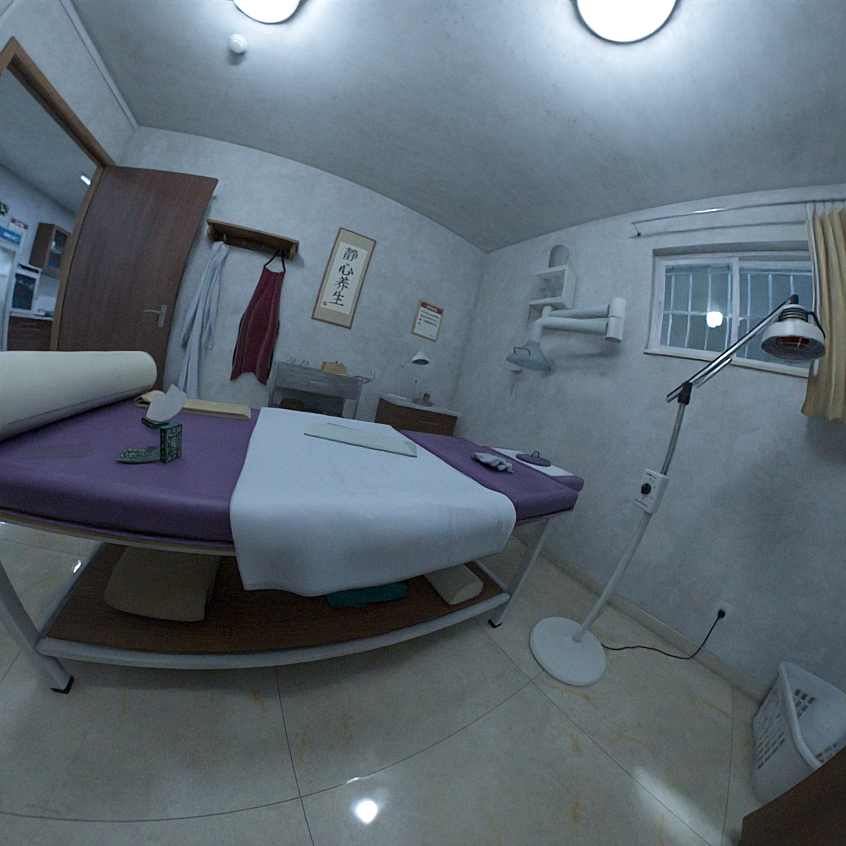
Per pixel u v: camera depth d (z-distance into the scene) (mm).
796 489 423
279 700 419
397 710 486
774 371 531
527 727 447
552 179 1143
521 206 1516
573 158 917
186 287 1269
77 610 227
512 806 228
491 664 694
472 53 484
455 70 585
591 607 1029
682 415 600
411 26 387
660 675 551
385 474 561
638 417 1143
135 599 328
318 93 743
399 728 431
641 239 1077
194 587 439
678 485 907
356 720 431
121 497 200
